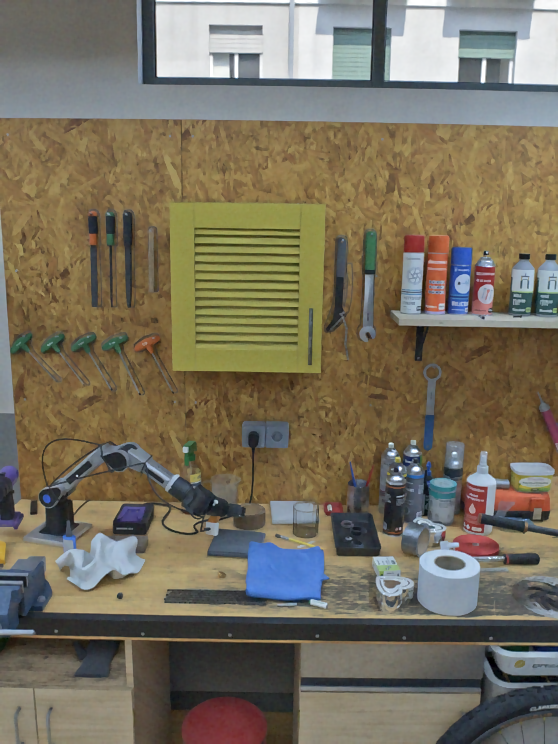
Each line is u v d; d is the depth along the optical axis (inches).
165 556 78.95
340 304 87.32
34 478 93.16
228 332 81.16
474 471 92.75
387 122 82.90
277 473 92.88
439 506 87.31
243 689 100.52
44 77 81.84
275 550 78.95
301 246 78.40
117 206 85.12
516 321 81.03
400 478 83.44
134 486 93.37
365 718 69.61
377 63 84.33
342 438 91.75
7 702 69.35
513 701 64.59
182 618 66.79
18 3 79.99
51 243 86.15
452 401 90.57
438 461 92.44
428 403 90.09
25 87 82.09
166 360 89.46
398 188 84.55
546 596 71.39
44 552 79.28
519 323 81.09
